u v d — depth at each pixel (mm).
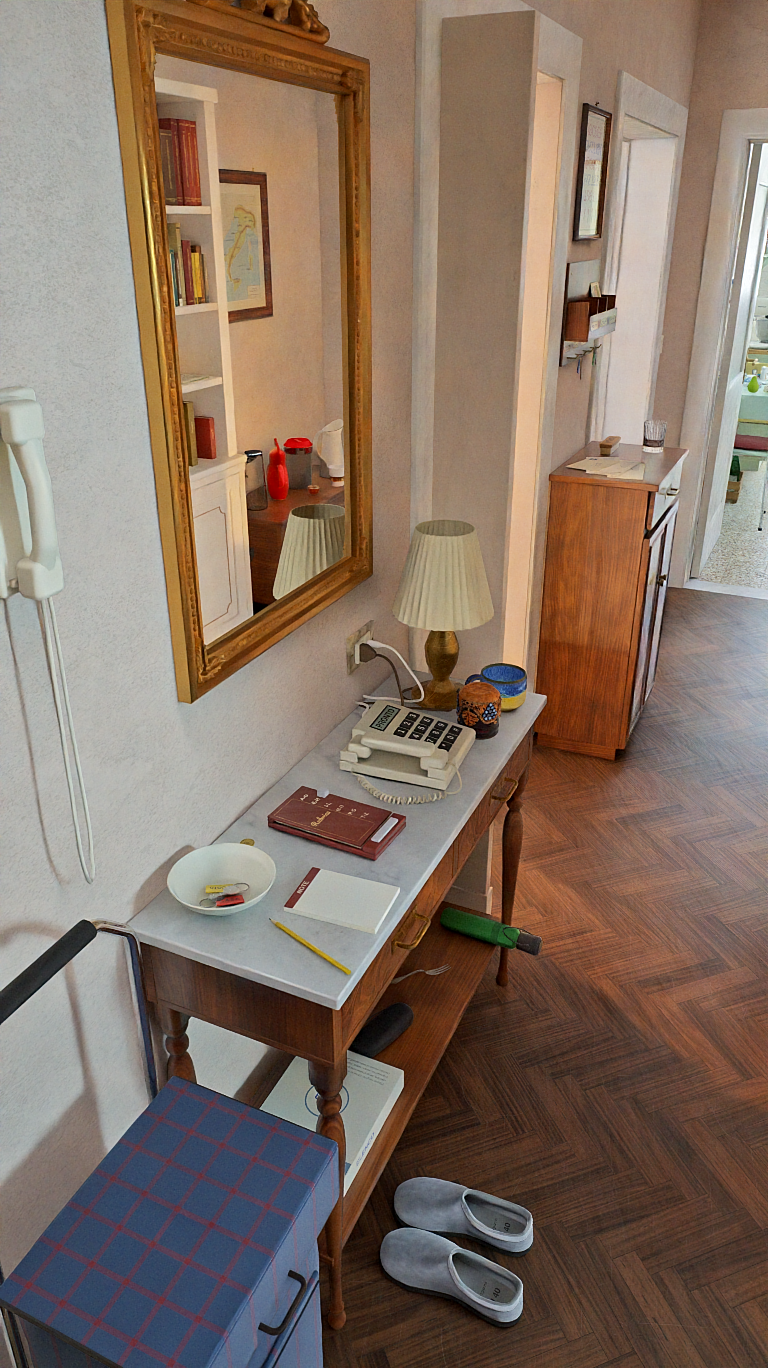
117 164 1130
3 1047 1228
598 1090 2122
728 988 2403
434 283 2004
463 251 1944
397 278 1864
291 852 1577
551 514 3142
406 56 1734
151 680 1374
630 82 3129
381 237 1772
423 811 1686
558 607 3261
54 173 1046
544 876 2814
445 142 1877
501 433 2060
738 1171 1941
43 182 1035
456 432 2102
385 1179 1926
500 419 2049
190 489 1343
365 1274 1752
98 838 1328
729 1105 2086
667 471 3116
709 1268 1762
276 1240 1155
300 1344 1309
